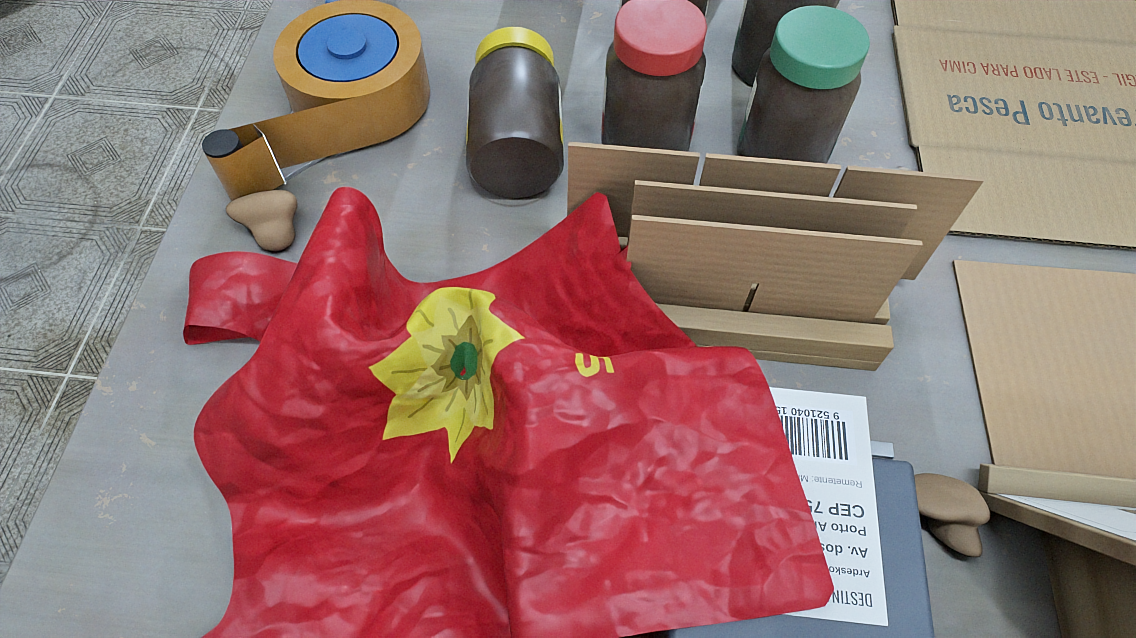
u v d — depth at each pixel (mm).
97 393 490
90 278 1491
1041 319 520
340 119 561
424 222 561
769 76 518
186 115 1712
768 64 521
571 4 686
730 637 349
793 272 448
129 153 1654
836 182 583
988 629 422
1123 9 677
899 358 507
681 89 516
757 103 539
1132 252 552
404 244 551
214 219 561
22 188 1603
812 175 449
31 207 1578
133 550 440
